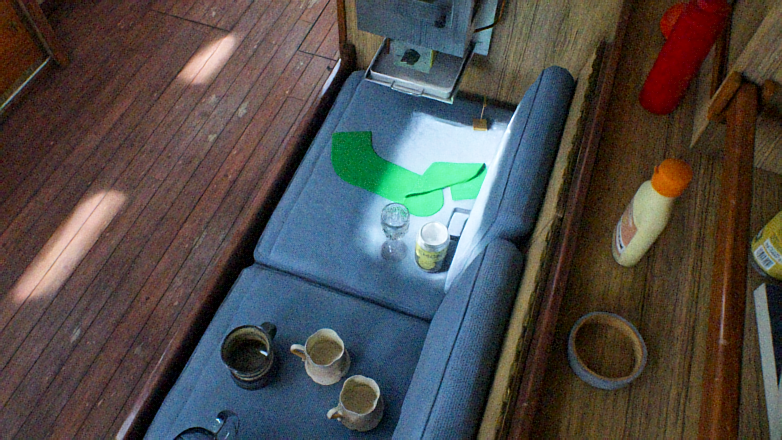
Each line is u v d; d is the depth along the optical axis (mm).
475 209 1144
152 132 2042
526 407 607
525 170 936
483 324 801
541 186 938
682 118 864
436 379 779
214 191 1916
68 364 1611
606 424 634
